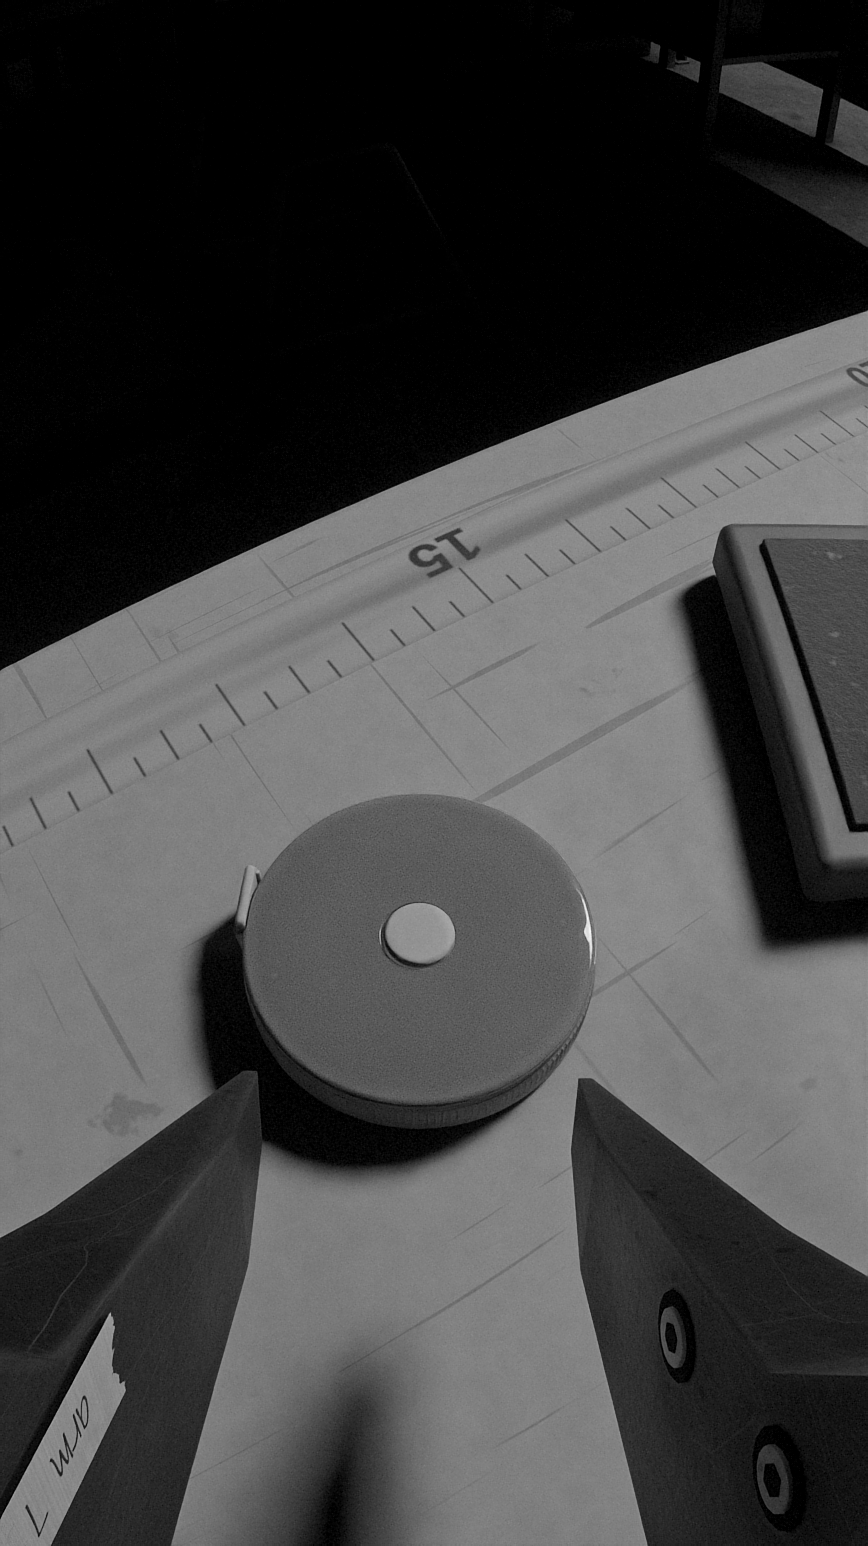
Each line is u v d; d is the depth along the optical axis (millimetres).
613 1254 99
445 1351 134
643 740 191
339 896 160
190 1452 90
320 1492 122
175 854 178
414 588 211
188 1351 91
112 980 165
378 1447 126
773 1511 60
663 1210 89
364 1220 145
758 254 1738
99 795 184
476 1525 120
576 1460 125
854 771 169
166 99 1072
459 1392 131
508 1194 147
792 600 190
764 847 179
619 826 181
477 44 2597
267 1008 151
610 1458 125
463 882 161
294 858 164
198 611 208
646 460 233
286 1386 131
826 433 241
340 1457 125
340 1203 146
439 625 205
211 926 171
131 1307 78
